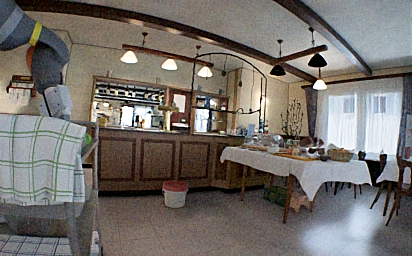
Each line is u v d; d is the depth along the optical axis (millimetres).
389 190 1752
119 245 1257
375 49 2501
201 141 2771
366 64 3168
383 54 2561
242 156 2372
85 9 2102
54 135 302
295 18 2314
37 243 394
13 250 319
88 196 930
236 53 3934
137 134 2324
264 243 1476
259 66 4585
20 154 264
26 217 519
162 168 2504
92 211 770
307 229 1694
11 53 2289
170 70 4546
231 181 2815
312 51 2452
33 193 271
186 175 2679
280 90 5555
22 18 325
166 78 4509
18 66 2398
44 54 444
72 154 321
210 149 2847
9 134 256
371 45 2425
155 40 3500
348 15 1905
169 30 2832
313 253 1265
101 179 2123
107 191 2204
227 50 3821
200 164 2780
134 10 2421
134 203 2130
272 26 2652
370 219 1737
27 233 447
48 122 297
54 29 2673
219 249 1380
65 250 414
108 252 1140
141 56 4176
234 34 3088
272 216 2054
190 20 2727
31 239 399
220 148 2845
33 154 274
